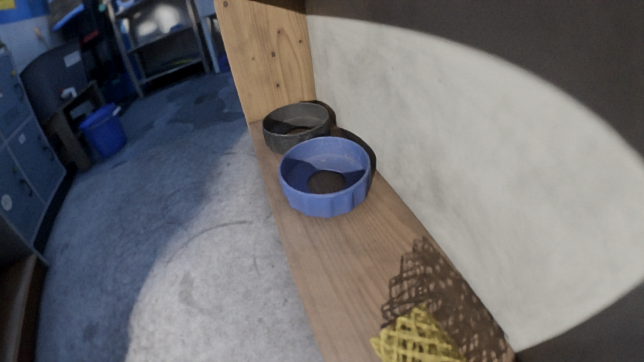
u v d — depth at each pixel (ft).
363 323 1.022
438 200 1.186
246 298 1.537
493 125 0.712
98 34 4.154
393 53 1.124
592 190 0.368
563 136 0.446
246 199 2.283
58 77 2.311
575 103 0.371
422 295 1.080
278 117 2.398
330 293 1.161
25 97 1.577
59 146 3.073
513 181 0.688
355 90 1.720
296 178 1.814
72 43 2.574
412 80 1.071
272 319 1.414
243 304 1.503
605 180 0.315
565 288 0.474
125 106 5.813
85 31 3.516
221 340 1.301
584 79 0.312
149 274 1.692
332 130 2.318
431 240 1.314
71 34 3.270
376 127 1.613
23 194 1.543
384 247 1.329
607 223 0.312
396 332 0.750
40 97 1.972
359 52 1.449
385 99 1.375
